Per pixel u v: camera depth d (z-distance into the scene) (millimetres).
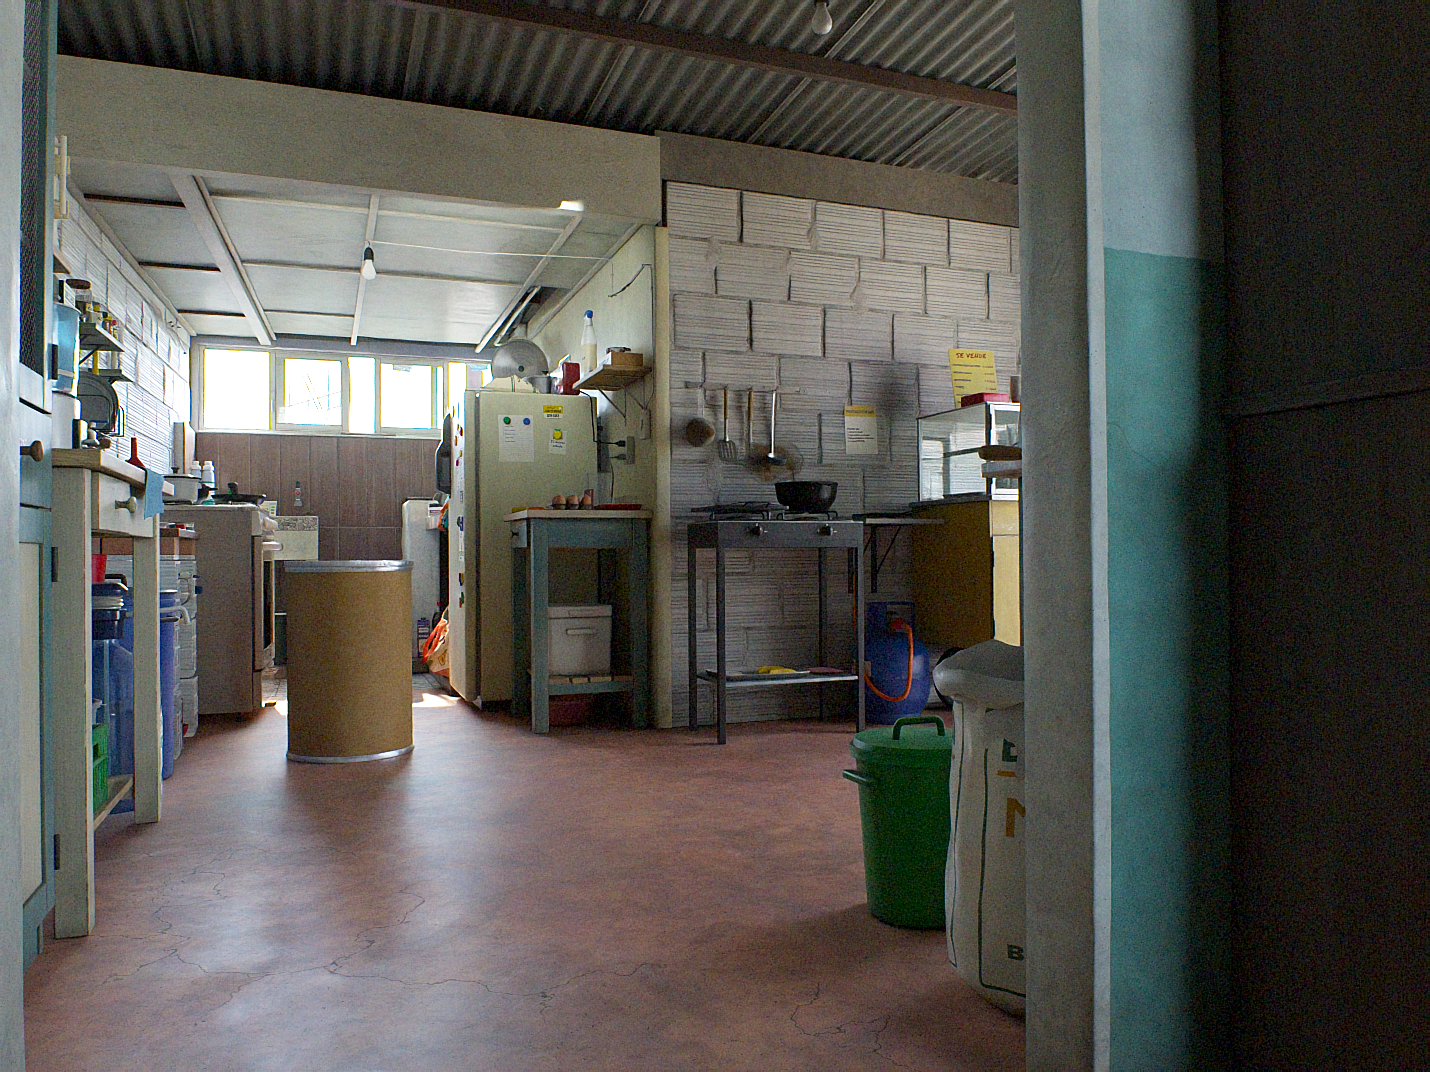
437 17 3151
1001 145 4180
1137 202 1184
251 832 2444
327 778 3043
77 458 1742
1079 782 1170
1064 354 1192
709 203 4001
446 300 5260
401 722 3416
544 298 5856
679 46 3248
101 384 3315
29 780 1585
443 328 5932
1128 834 1168
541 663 3808
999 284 4495
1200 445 1217
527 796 2813
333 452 6250
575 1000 1512
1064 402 1192
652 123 3939
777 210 4108
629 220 3851
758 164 4078
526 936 1771
